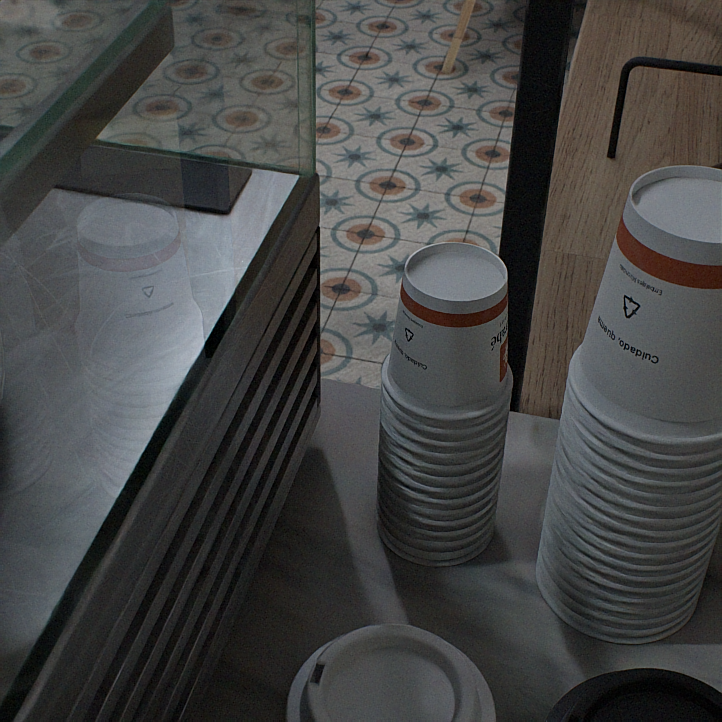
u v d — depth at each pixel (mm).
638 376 486
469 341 528
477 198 2630
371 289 2362
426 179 2685
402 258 2446
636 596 557
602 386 501
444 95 2997
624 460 507
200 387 455
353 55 3160
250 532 562
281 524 632
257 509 568
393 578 605
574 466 536
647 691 481
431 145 2805
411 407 552
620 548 539
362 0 3435
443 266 544
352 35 3254
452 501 581
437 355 533
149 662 446
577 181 1021
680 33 1254
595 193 1007
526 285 687
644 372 483
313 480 657
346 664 489
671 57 1210
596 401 508
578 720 464
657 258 458
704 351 472
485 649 573
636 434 496
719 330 468
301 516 636
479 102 2972
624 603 562
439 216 2569
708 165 1046
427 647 491
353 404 706
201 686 524
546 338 855
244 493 542
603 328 494
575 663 567
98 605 384
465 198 2627
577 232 961
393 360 557
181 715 501
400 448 575
